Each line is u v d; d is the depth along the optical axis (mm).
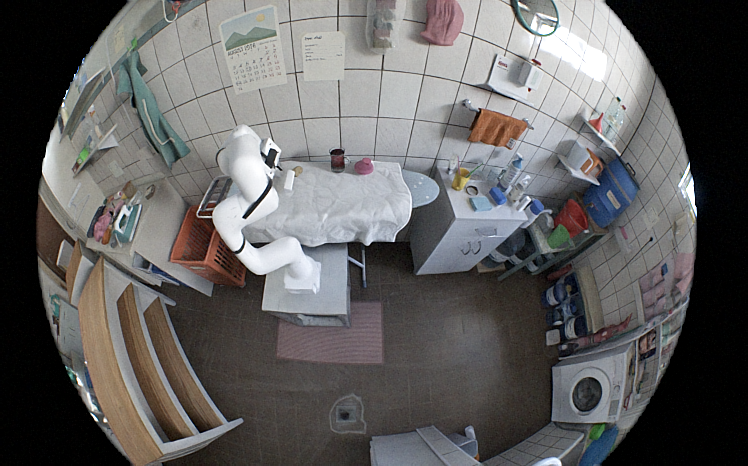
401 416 974
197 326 1167
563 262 1437
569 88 459
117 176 673
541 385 966
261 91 599
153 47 223
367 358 1194
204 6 209
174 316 1163
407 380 1118
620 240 700
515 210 864
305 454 764
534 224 1133
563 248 1039
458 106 694
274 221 700
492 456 670
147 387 415
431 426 910
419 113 737
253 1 279
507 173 836
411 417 967
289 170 768
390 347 1243
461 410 969
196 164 834
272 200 424
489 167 982
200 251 1148
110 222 612
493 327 1303
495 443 747
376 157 941
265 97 625
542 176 1003
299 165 862
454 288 1480
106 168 563
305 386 1064
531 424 766
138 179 764
